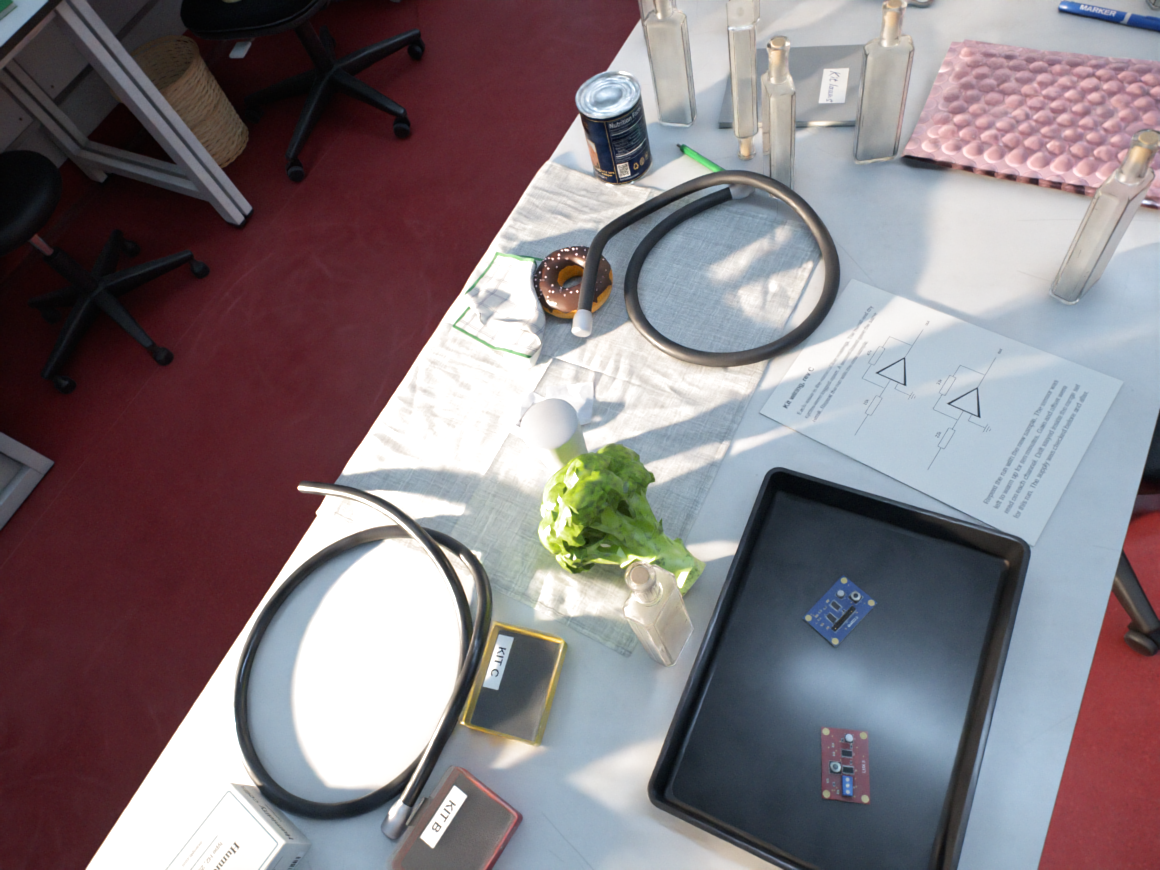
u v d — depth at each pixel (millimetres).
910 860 675
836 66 1109
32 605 1935
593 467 764
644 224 1068
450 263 2151
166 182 2368
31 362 2340
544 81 2411
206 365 2177
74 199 2656
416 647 864
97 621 1872
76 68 2469
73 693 1797
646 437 919
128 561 1932
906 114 1056
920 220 973
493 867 746
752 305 970
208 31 2133
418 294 2124
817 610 782
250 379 2118
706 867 708
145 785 861
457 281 2115
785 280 976
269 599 916
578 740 782
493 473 942
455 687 783
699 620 809
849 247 978
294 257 2298
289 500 1909
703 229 1042
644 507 785
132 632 1837
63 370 2294
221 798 784
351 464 992
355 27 2766
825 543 814
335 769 822
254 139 2600
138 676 1780
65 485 2090
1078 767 1312
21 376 2322
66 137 2497
